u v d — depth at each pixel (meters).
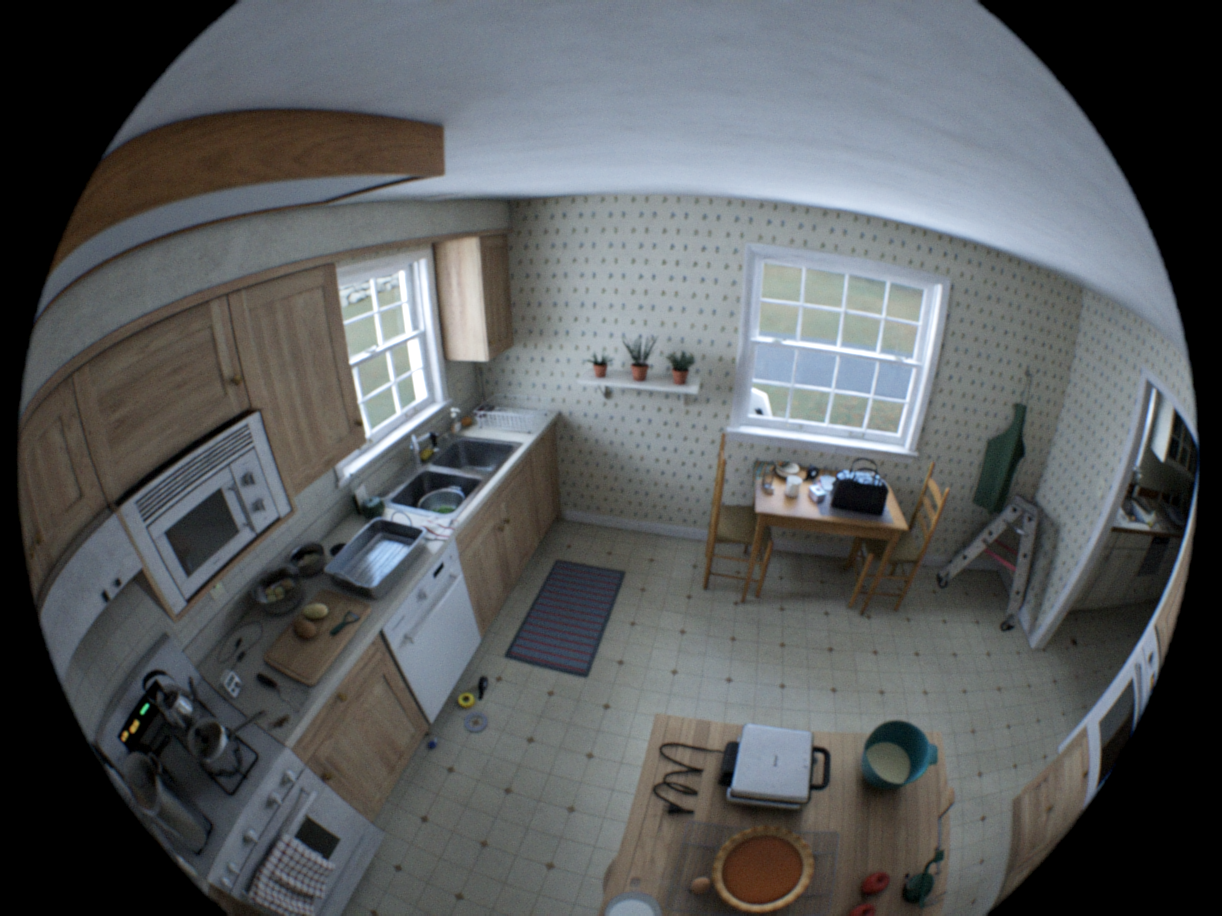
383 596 1.653
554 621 2.725
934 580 2.848
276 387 1.299
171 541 0.864
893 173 0.733
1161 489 1.724
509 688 2.292
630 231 2.528
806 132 0.564
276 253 1.144
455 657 2.160
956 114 0.278
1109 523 1.533
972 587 2.721
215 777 0.812
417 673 1.825
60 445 0.477
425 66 0.299
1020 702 1.759
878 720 1.959
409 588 1.727
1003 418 2.347
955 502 2.722
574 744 2.004
